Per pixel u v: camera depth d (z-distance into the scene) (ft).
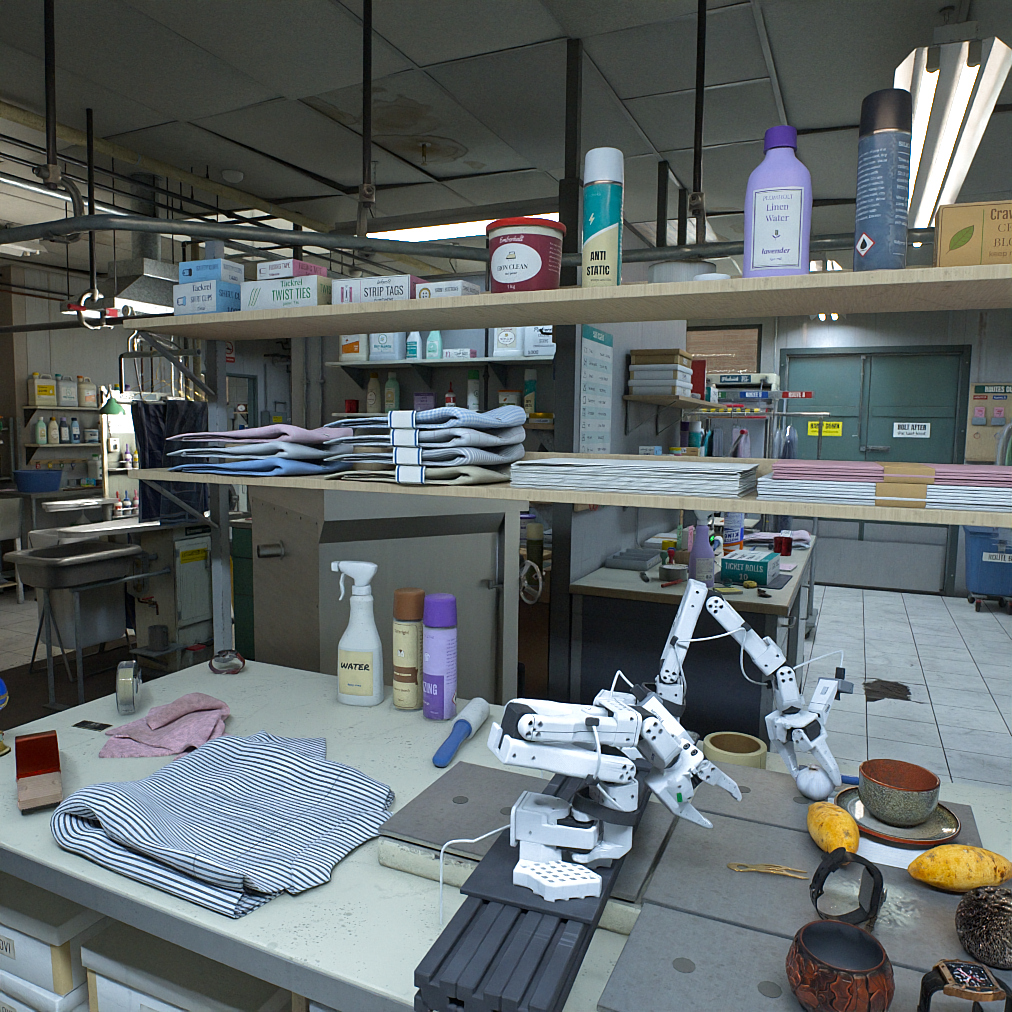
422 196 14.683
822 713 3.470
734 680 8.441
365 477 4.317
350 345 14.602
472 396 13.703
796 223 3.621
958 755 11.414
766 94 9.964
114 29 8.293
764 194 3.649
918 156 9.332
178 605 14.307
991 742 11.901
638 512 11.741
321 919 2.826
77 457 23.523
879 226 3.233
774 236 3.648
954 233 3.308
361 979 2.515
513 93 10.014
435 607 4.702
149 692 5.205
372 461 4.279
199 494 10.443
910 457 23.085
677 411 14.051
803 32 8.337
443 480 4.121
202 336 5.427
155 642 13.792
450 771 3.720
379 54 9.012
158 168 11.957
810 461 3.823
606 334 9.895
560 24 8.317
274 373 31.339
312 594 6.081
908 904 2.679
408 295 4.447
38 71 9.379
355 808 3.564
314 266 4.844
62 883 3.104
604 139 11.571
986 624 19.428
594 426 9.652
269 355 30.573
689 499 3.581
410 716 4.866
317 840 3.297
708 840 3.112
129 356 10.487
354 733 4.579
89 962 3.351
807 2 7.759
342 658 5.030
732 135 11.295
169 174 12.183
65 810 3.240
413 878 3.102
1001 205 3.231
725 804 3.418
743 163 12.432
